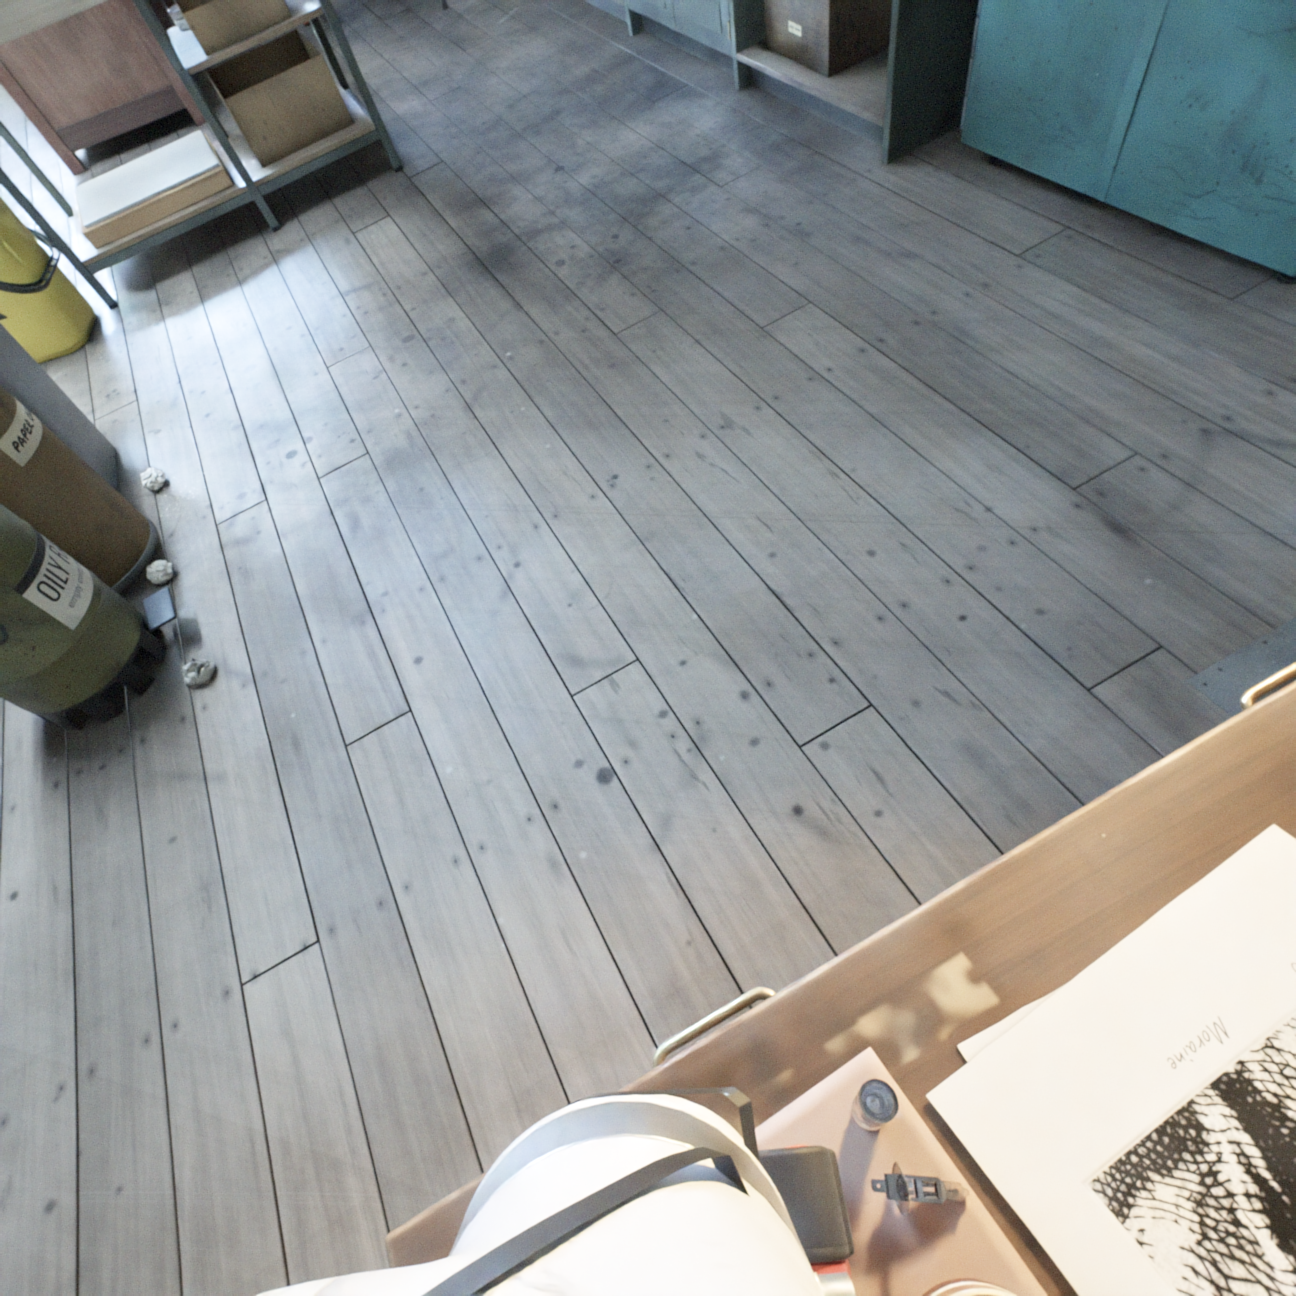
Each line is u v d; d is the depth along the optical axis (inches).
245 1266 40.84
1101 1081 17.02
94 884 56.17
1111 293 64.93
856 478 60.42
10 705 68.61
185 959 51.21
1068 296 65.97
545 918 47.13
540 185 99.18
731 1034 19.27
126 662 63.59
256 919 51.59
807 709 50.68
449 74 126.93
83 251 104.36
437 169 108.85
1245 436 54.34
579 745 53.16
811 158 87.57
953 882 42.93
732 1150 6.40
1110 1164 16.27
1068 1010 17.83
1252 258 59.58
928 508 57.25
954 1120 17.21
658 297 79.80
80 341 103.37
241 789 57.76
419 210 103.19
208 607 69.73
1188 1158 16.07
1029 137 70.82
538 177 100.50
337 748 57.77
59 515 67.08
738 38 95.88
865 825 45.76
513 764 53.54
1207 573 49.42
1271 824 19.09
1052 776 44.79
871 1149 17.35
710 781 49.53
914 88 78.40
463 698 57.60
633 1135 6.01
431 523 68.94
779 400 67.24
